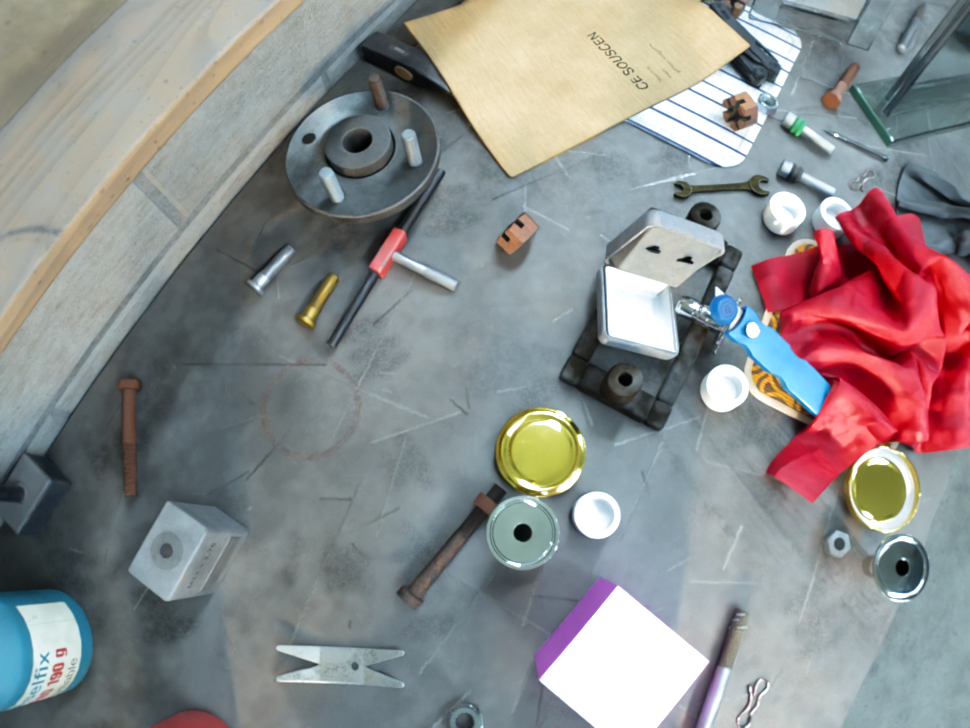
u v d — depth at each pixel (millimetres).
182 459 459
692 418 451
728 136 524
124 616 423
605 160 523
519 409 460
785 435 444
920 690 1113
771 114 529
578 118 533
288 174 468
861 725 1103
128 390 461
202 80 281
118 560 436
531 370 468
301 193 461
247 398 472
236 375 478
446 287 487
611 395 418
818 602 405
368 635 415
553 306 483
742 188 504
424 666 407
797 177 496
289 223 518
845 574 409
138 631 419
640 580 418
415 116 479
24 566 436
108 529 444
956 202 484
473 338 478
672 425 450
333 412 465
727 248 478
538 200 513
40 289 258
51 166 267
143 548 371
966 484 1245
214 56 281
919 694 1111
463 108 531
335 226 515
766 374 456
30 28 262
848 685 384
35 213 259
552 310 482
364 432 459
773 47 557
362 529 438
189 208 490
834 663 390
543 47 558
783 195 481
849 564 411
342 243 509
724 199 507
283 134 547
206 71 280
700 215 459
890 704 1111
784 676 391
